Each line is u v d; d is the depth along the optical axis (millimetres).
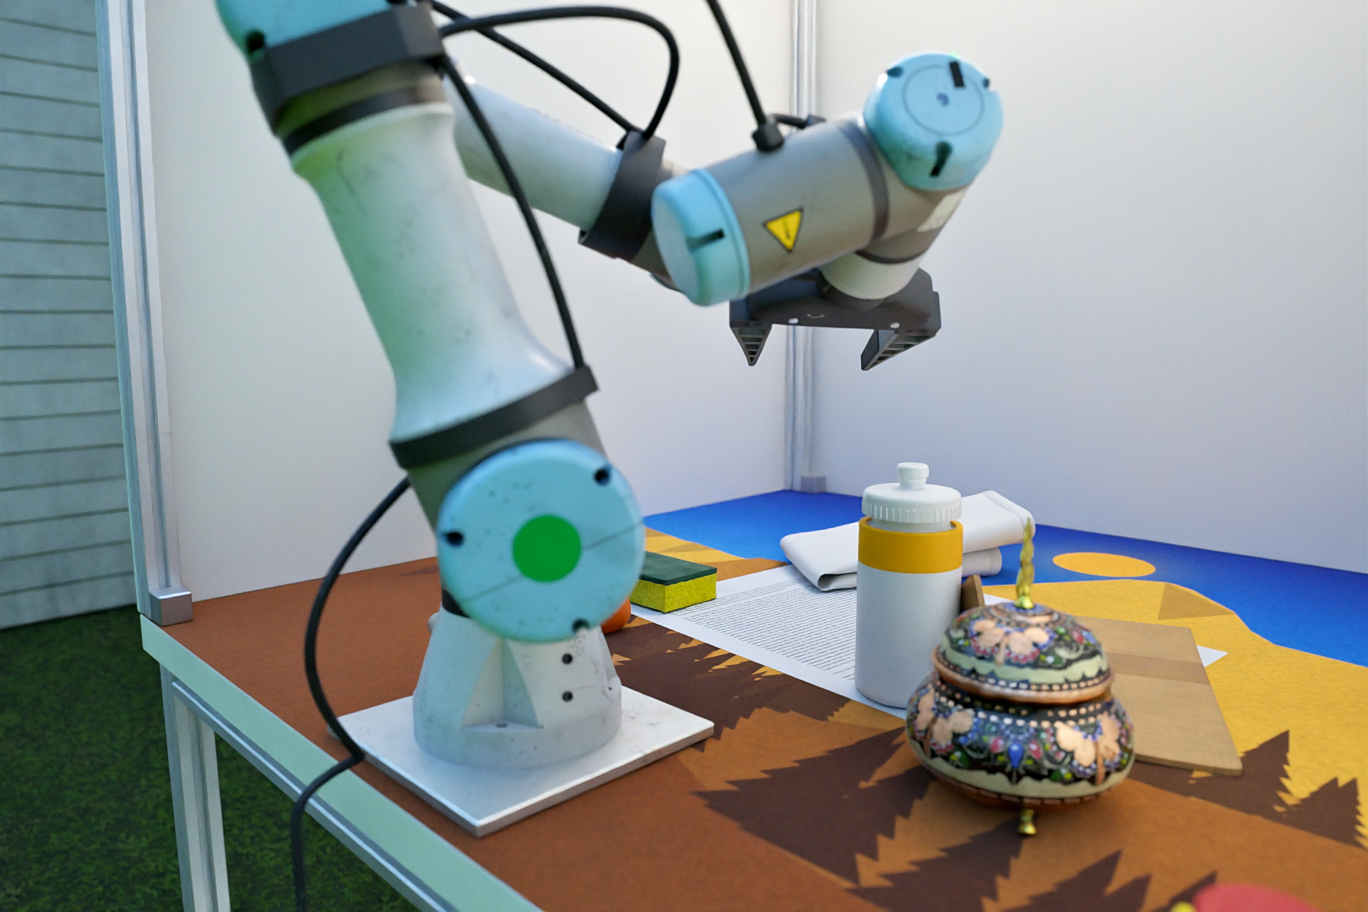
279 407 908
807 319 597
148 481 803
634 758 540
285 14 352
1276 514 1021
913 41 1277
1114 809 495
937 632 617
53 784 2002
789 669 703
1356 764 541
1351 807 491
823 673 694
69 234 3059
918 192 438
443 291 396
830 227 430
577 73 1120
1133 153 1090
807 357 1445
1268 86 985
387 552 1005
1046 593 902
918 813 493
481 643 531
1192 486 1081
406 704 613
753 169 422
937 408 1308
